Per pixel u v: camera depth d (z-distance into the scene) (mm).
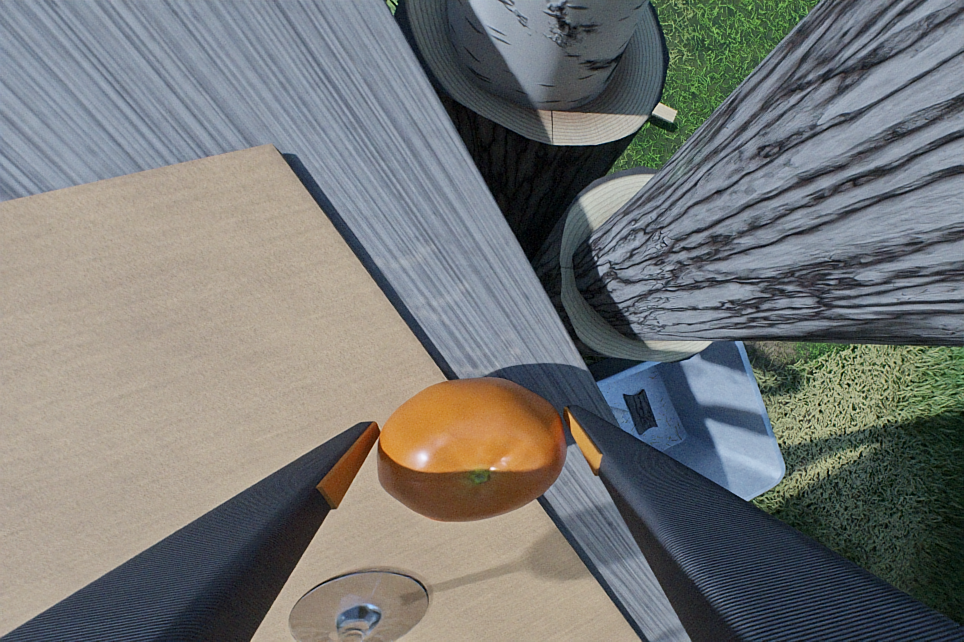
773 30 711
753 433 620
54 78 77
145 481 96
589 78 225
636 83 261
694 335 218
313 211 93
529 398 85
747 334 177
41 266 80
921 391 1069
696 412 750
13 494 89
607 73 232
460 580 134
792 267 117
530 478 75
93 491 93
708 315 179
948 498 1293
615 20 186
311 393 103
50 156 80
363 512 116
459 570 132
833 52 78
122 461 94
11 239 78
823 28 82
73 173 82
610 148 276
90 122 80
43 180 80
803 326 141
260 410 100
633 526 55
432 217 105
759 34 704
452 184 105
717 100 712
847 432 1040
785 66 93
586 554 155
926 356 1112
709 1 661
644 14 253
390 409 111
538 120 245
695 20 662
